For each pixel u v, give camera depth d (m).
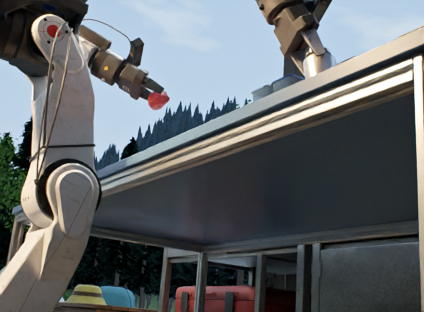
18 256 1.168
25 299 1.103
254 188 1.310
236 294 2.341
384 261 1.721
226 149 0.932
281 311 2.333
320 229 1.755
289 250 2.126
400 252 1.679
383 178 1.135
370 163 1.045
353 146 0.959
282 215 1.591
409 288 1.625
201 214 1.681
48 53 1.207
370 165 1.057
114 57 1.551
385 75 0.664
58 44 1.214
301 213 1.542
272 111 0.834
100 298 3.441
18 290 1.099
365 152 0.985
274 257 2.664
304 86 0.767
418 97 0.613
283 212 1.549
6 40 1.200
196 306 2.286
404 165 1.039
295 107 0.789
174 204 1.570
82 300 3.376
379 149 0.963
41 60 1.234
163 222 1.878
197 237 2.144
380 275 1.721
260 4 1.193
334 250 1.905
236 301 2.344
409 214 1.438
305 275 2.009
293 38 1.143
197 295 2.299
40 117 1.242
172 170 1.099
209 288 2.542
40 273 1.128
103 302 3.444
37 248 1.135
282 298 2.350
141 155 1.167
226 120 0.917
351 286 1.807
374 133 0.890
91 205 1.176
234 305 2.350
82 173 1.170
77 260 1.153
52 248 1.122
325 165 1.082
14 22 1.200
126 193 1.483
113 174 1.295
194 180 1.285
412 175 1.097
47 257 1.121
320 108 0.744
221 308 2.422
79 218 1.146
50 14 1.251
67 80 1.218
